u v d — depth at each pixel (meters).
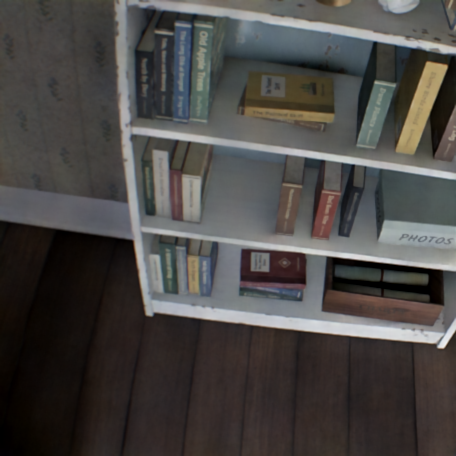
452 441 1.829
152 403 1.631
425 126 1.453
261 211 1.599
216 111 1.302
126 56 1.067
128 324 1.749
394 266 2.039
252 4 1.043
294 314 1.840
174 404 1.651
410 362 1.955
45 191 1.744
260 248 1.944
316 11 1.078
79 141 1.599
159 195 1.433
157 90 1.181
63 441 1.473
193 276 1.707
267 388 1.768
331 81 1.386
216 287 1.816
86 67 1.406
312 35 1.396
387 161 1.351
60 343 1.638
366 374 1.887
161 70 1.143
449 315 1.932
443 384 1.940
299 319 1.840
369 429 1.781
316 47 1.423
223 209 1.568
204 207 1.554
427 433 1.823
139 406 1.612
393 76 1.236
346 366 1.885
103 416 1.558
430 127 1.456
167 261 1.630
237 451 1.627
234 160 1.675
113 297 1.784
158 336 1.758
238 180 1.638
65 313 1.698
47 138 1.575
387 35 1.093
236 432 1.659
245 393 1.746
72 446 1.474
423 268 2.067
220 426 1.655
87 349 1.657
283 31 1.380
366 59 1.461
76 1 1.252
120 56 1.065
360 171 1.518
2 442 1.401
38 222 1.830
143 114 1.223
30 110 1.487
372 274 1.951
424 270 2.063
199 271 1.685
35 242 1.799
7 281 1.686
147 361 1.700
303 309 1.859
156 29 1.067
